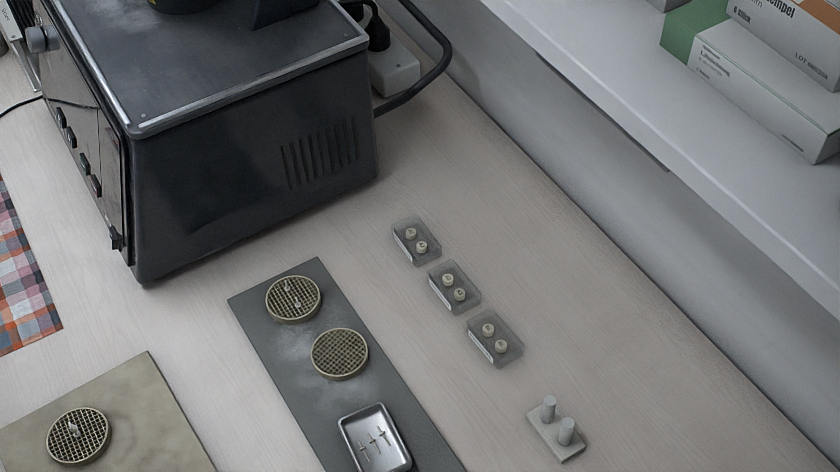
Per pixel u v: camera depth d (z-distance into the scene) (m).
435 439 0.858
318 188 1.026
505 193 1.070
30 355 0.941
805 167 0.471
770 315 0.829
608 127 0.932
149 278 0.974
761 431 0.859
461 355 0.925
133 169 0.871
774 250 0.448
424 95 1.189
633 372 0.906
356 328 0.944
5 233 1.052
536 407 0.884
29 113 1.191
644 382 0.898
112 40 0.925
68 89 1.008
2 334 0.959
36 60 1.259
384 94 1.180
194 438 0.858
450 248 1.018
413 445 0.855
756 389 0.889
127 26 0.940
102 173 0.964
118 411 0.879
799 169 0.470
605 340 0.932
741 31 0.509
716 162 0.475
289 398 0.892
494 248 1.016
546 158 1.080
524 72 1.037
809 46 0.473
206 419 0.886
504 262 1.003
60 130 1.115
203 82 0.877
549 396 0.841
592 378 0.903
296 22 0.935
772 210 0.452
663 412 0.876
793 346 0.818
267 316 0.958
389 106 1.085
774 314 0.823
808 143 0.467
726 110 0.501
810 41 0.471
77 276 1.008
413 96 1.094
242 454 0.861
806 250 0.435
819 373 0.802
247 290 0.981
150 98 0.864
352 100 0.959
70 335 0.956
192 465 0.840
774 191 0.461
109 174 0.937
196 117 0.863
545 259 1.004
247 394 0.903
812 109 0.465
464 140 1.131
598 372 0.907
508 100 1.102
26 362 0.936
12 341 0.953
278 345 0.933
